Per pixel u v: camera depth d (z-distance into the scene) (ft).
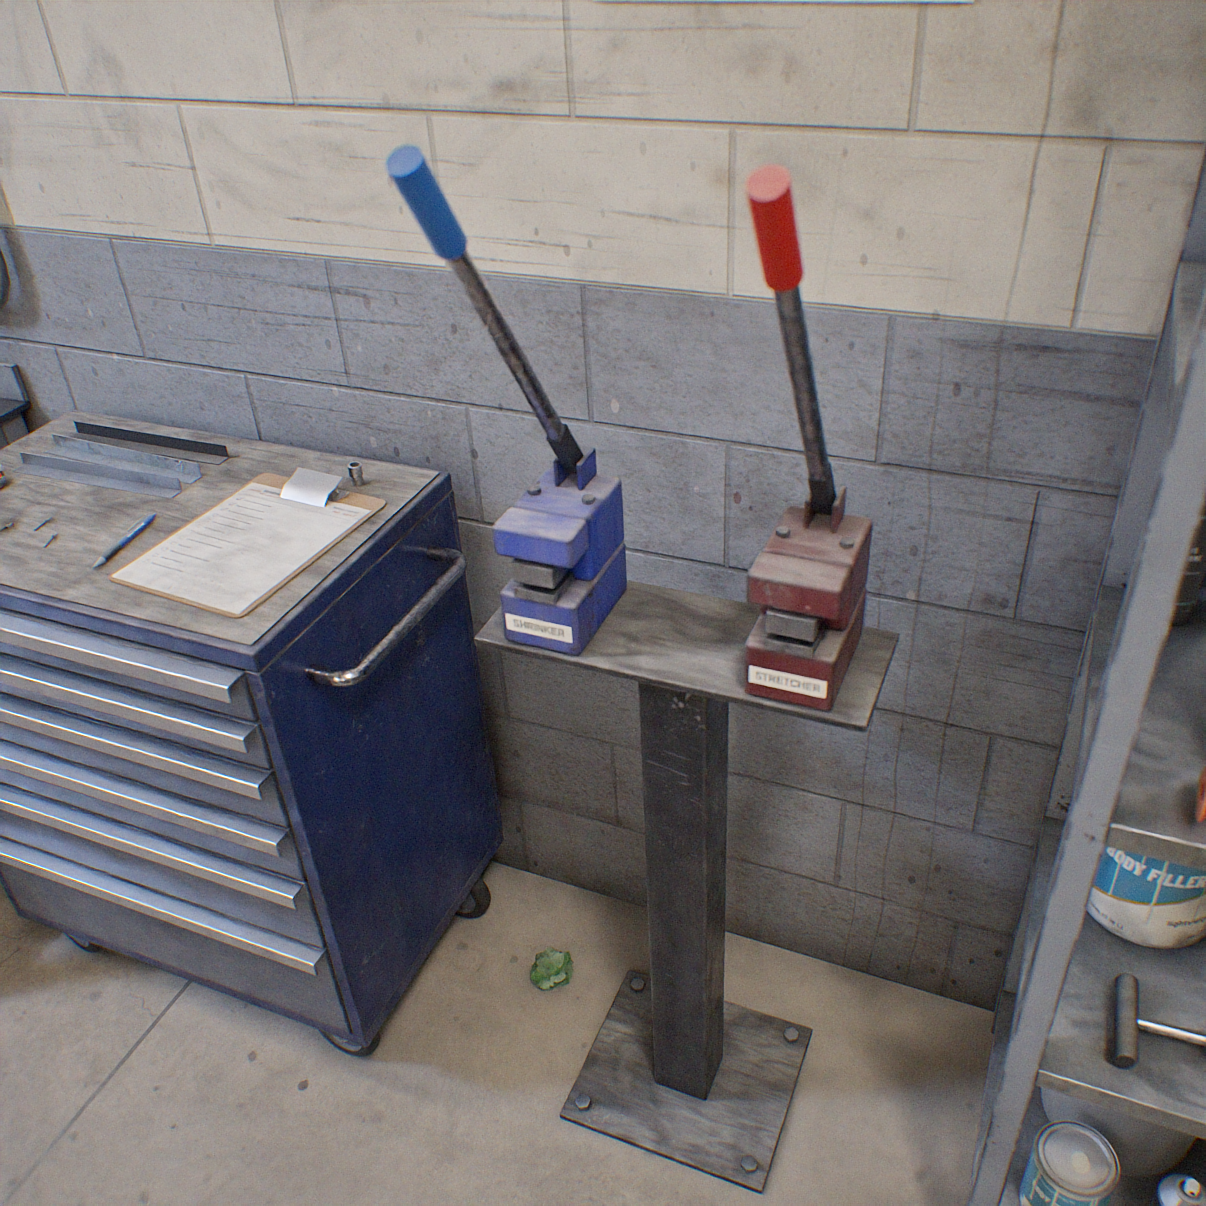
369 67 4.726
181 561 4.885
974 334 4.350
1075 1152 4.917
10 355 6.614
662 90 4.306
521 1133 5.948
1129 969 4.602
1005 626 5.002
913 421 4.643
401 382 5.581
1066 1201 4.814
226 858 5.283
